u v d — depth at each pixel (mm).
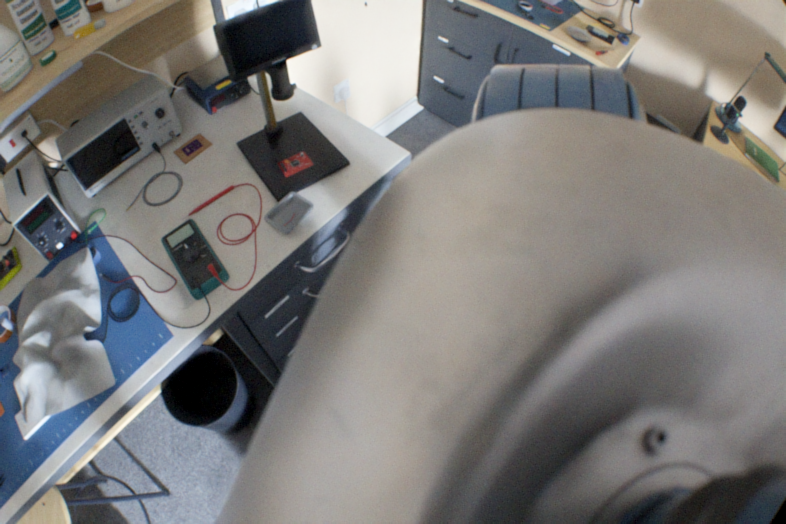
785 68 932
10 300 714
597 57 1290
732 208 82
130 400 623
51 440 561
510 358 72
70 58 561
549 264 81
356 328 95
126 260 767
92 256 771
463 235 94
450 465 64
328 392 87
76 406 602
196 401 1447
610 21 1468
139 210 833
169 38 948
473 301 82
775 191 92
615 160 95
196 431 1420
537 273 81
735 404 72
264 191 847
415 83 2122
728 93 1255
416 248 99
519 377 70
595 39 1369
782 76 842
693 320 73
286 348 1093
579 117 117
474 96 1903
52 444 558
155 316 701
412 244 101
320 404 86
